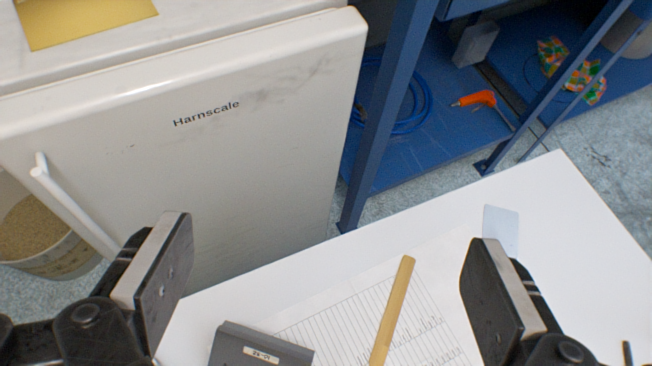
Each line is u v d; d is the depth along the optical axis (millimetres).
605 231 614
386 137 889
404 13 618
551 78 1136
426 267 564
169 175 642
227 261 1040
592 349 532
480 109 1302
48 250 977
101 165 555
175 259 117
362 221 1364
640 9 975
